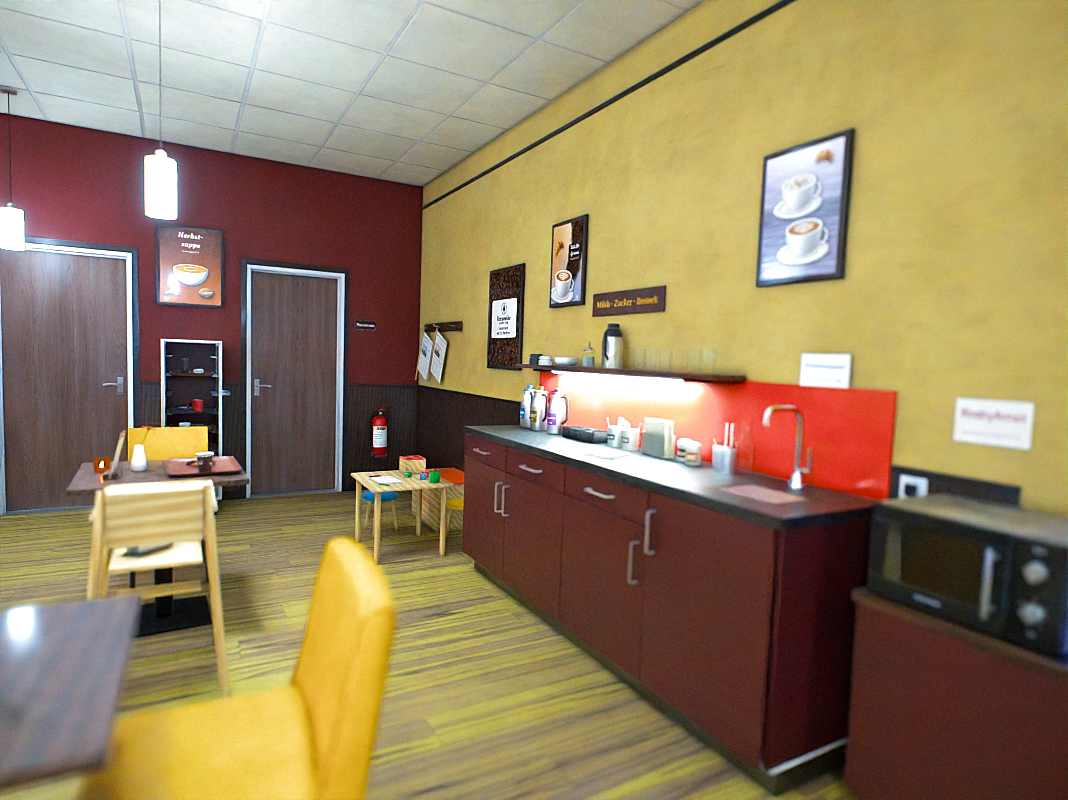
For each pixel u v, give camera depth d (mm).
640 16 3005
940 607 1631
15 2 3087
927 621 1648
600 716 2394
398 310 6191
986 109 1859
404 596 3504
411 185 6152
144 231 5098
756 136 2604
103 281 5079
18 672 1160
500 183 4698
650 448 2994
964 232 1913
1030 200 1764
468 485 3876
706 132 2852
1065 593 1401
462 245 5340
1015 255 1796
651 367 3193
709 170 2836
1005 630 1503
